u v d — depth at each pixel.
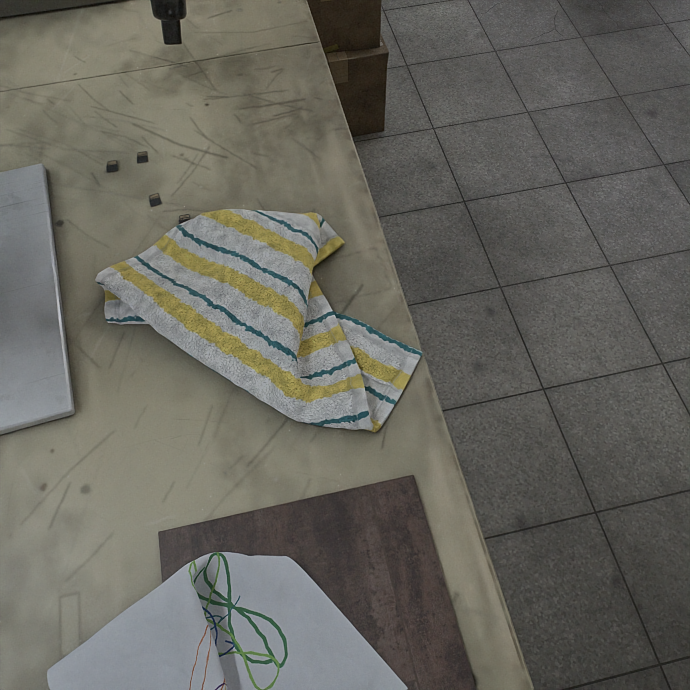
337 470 0.516
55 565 0.483
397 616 0.459
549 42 2.216
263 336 0.547
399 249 1.787
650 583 1.347
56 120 0.720
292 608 0.462
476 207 1.857
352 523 0.492
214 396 0.550
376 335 0.570
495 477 1.464
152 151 0.694
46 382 0.547
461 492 0.506
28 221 0.635
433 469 0.515
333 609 0.461
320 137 0.701
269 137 0.702
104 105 0.731
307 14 0.808
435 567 0.476
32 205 0.645
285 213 0.615
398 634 0.454
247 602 0.463
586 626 1.309
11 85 0.750
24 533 0.495
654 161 1.935
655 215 1.833
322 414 0.522
